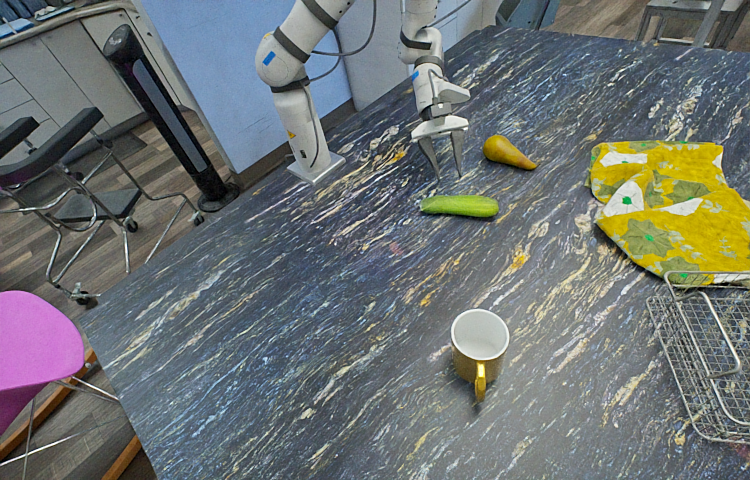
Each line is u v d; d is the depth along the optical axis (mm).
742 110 867
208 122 2084
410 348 628
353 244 811
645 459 472
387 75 2362
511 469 490
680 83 979
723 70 982
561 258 691
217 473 553
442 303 674
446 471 502
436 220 813
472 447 515
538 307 635
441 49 844
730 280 581
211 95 2026
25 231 2563
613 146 857
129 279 873
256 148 2373
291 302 738
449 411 551
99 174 2909
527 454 498
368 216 861
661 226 667
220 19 1891
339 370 625
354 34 2331
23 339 1217
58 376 1041
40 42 2662
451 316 653
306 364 644
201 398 638
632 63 1085
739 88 921
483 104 1086
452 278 706
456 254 742
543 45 1260
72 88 2900
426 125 819
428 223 812
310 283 761
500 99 1087
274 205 952
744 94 903
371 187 929
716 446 467
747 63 983
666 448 475
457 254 741
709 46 1988
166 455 585
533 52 1240
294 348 669
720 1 1512
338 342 660
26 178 1360
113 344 750
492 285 680
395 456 525
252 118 2261
